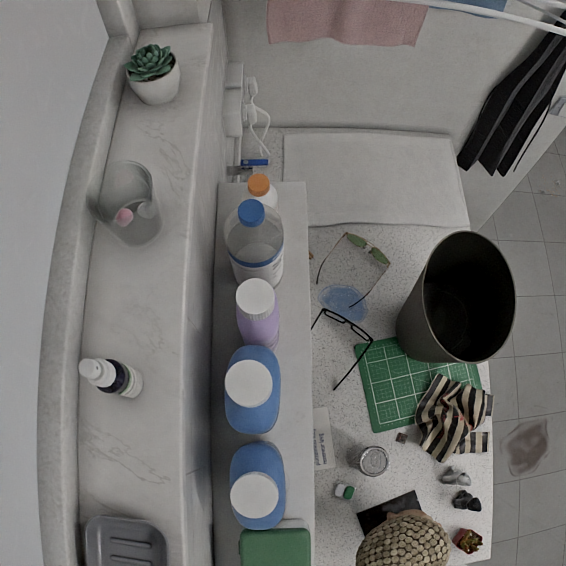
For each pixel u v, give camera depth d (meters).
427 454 1.022
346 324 1.120
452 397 1.052
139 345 0.459
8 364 0.354
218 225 0.862
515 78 0.981
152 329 0.464
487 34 0.892
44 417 0.399
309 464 0.732
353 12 0.683
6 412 0.342
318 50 0.996
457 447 1.012
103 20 0.521
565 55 0.860
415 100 1.166
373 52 0.996
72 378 0.432
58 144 0.450
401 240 1.190
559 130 1.221
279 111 1.229
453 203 1.223
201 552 0.572
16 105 0.348
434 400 1.058
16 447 0.350
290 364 0.785
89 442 0.426
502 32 0.876
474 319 0.989
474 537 0.916
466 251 0.930
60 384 0.410
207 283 0.757
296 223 0.865
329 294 1.142
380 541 0.707
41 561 0.347
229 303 0.816
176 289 0.478
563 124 1.187
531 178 2.292
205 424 0.693
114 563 0.381
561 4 0.524
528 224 2.200
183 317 0.470
